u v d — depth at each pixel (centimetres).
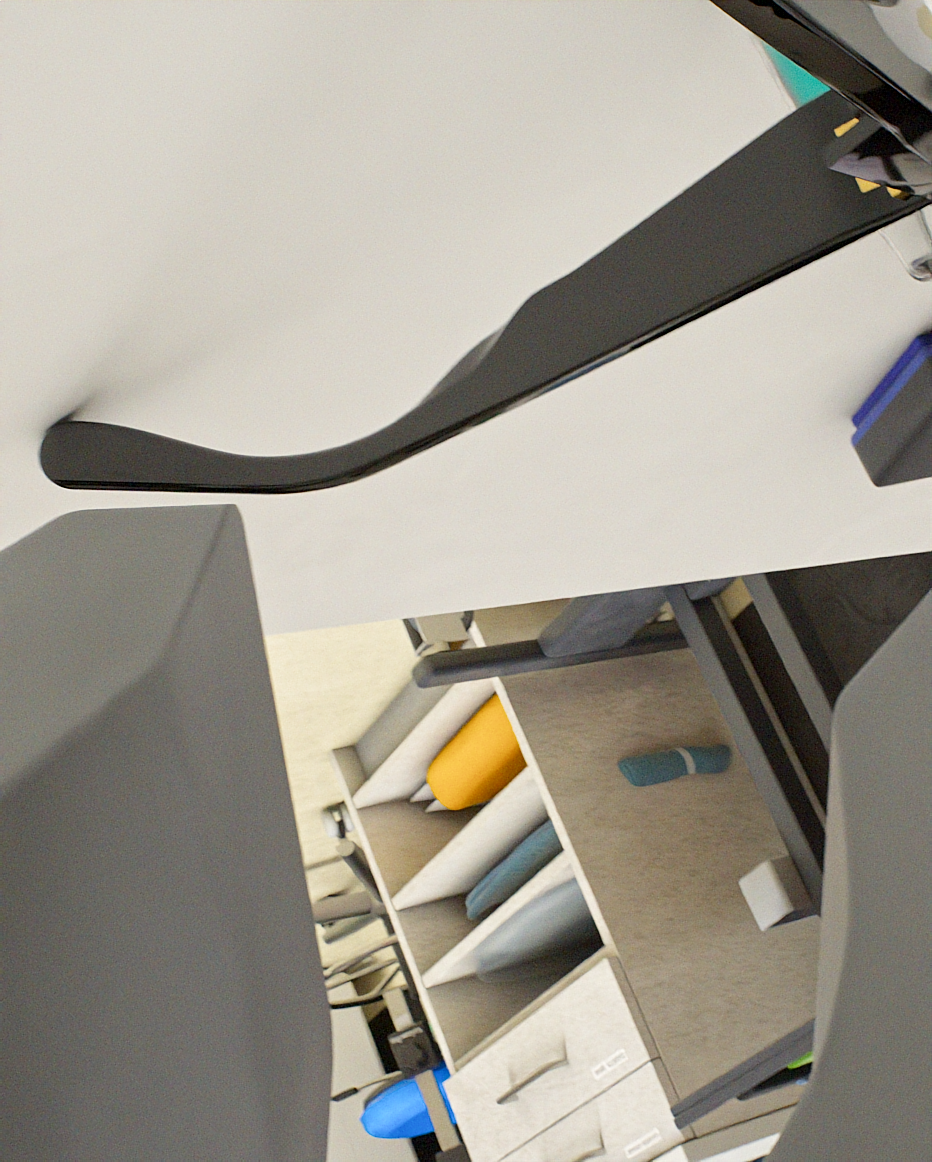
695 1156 240.5
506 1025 275.9
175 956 12.0
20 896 10.2
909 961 8.5
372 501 33.5
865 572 272.1
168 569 12.3
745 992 258.4
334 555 34.8
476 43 23.7
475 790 291.7
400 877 301.7
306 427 30.4
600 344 21.9
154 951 11.7
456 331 29.6
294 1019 15.0
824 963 11.0
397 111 24.3
